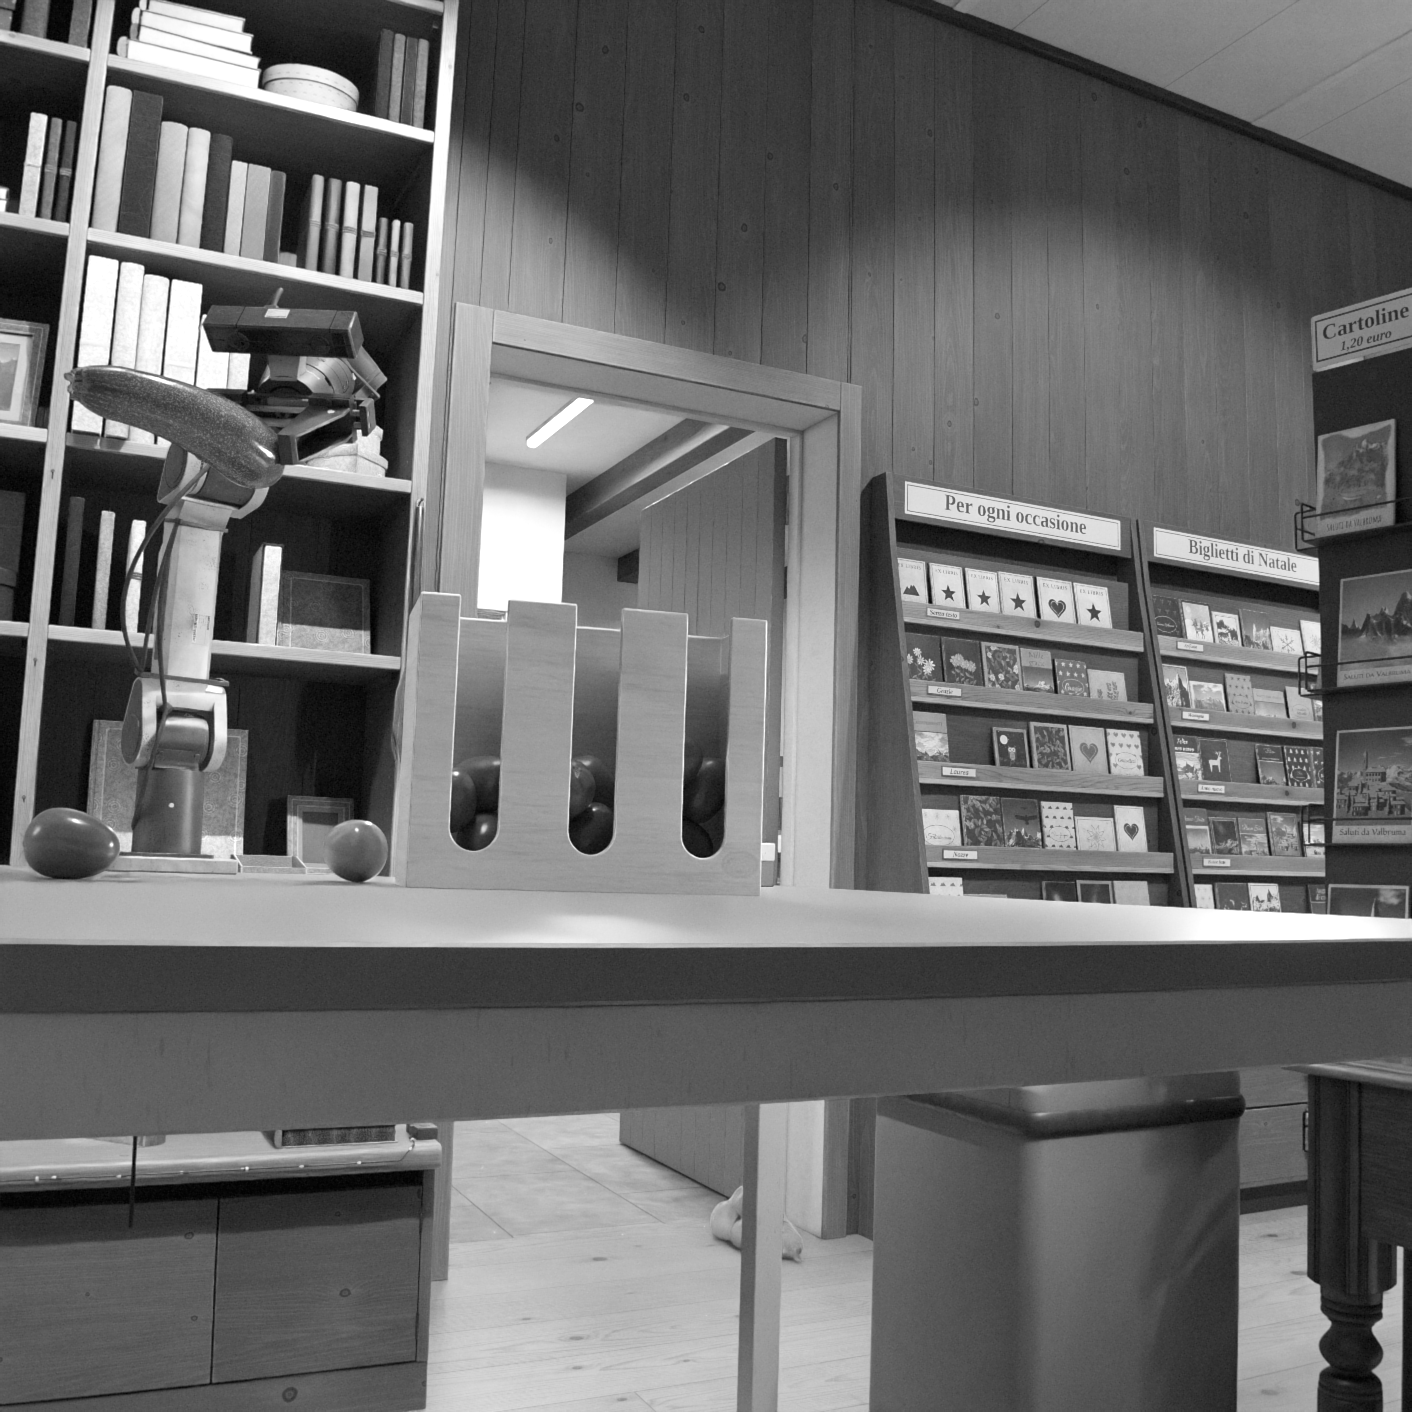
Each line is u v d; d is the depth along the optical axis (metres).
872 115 3.658
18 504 2.570
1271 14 3.736
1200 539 3.961
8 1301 1.919
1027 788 3.443
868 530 3.527
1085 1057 0.573
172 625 1.387
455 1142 4.254
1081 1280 1.609
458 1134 4.378
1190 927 0.739
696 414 3.534
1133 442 3.975
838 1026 0.520
